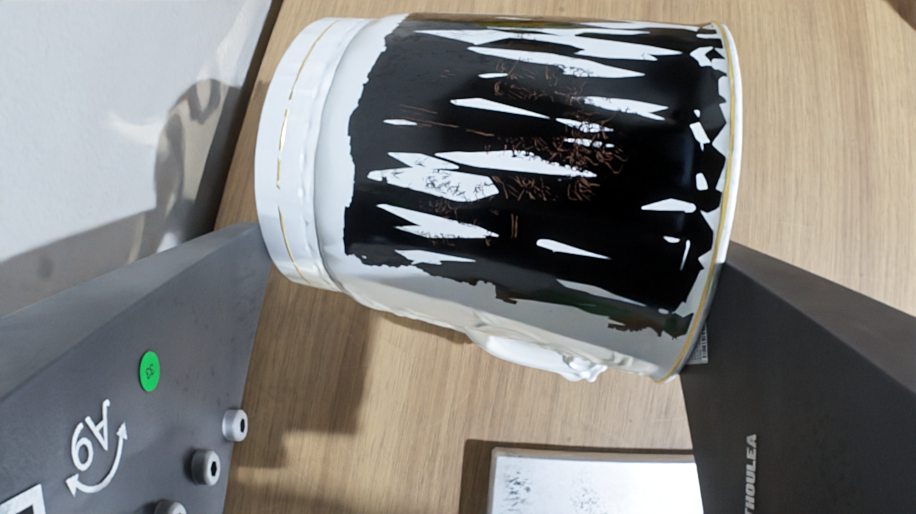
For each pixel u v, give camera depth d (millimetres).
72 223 152
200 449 85
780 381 70
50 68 128
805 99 234
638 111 93
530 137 97
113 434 60
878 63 238
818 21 241
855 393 53
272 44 239
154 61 179
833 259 222
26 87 120
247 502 207
